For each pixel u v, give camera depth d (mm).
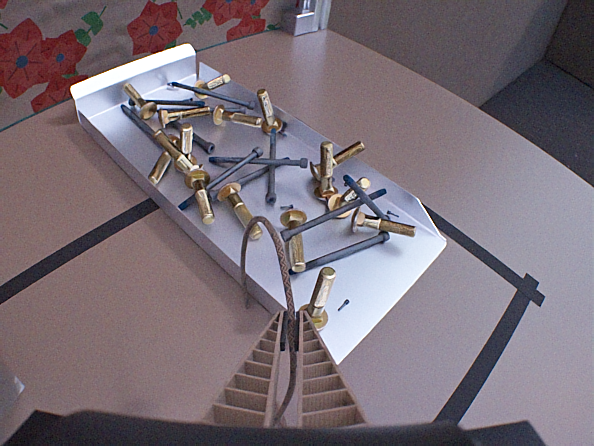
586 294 346
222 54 564
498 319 317
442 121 516
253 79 523
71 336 263
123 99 452
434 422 50
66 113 434
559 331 314
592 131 2553
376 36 1022
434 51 1361
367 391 267
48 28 374
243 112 455
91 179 367
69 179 364
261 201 373
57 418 71
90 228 329
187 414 241
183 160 363
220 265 319
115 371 252
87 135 411
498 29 1796
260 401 125
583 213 433
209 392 253
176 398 247
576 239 399
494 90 2473
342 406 129
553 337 309
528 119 2431
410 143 469
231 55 565
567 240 395
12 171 362
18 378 233
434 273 343
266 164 390
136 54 489
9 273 286
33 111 422
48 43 385
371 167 390
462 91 1910
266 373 145
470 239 376
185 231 336
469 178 440
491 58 1988
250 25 603
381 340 295
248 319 294
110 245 320
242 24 590
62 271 297
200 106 432
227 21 565
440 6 1183
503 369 286
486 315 319
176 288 303
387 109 514
